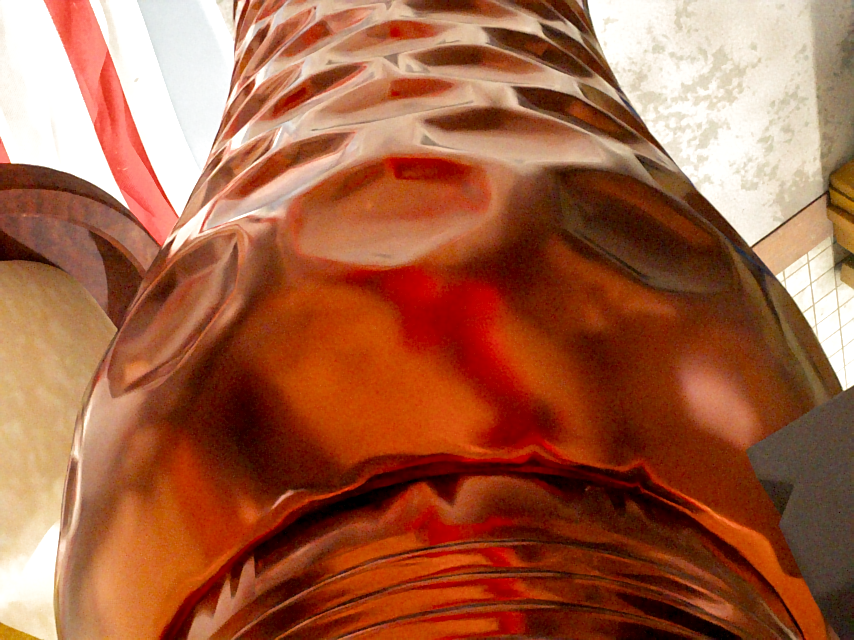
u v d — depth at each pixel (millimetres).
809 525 72
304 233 111
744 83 2016
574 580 85
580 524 91
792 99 2090
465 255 105
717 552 96
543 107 144
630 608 85
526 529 90
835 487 73
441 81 144
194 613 99
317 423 99
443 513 92
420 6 184
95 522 109
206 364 106
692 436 100
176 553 101
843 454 74
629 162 125
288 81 173
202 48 518
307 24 199
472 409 97
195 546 100
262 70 186
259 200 128
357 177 118
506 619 82
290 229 112
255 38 219
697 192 137
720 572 93
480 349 99
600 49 214
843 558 68
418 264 105
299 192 117
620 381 100
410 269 104
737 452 101
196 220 130
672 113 1968
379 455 97
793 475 75
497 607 83
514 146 127
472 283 103
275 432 100
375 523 92
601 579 86
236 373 104
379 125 128
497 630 82
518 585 85
